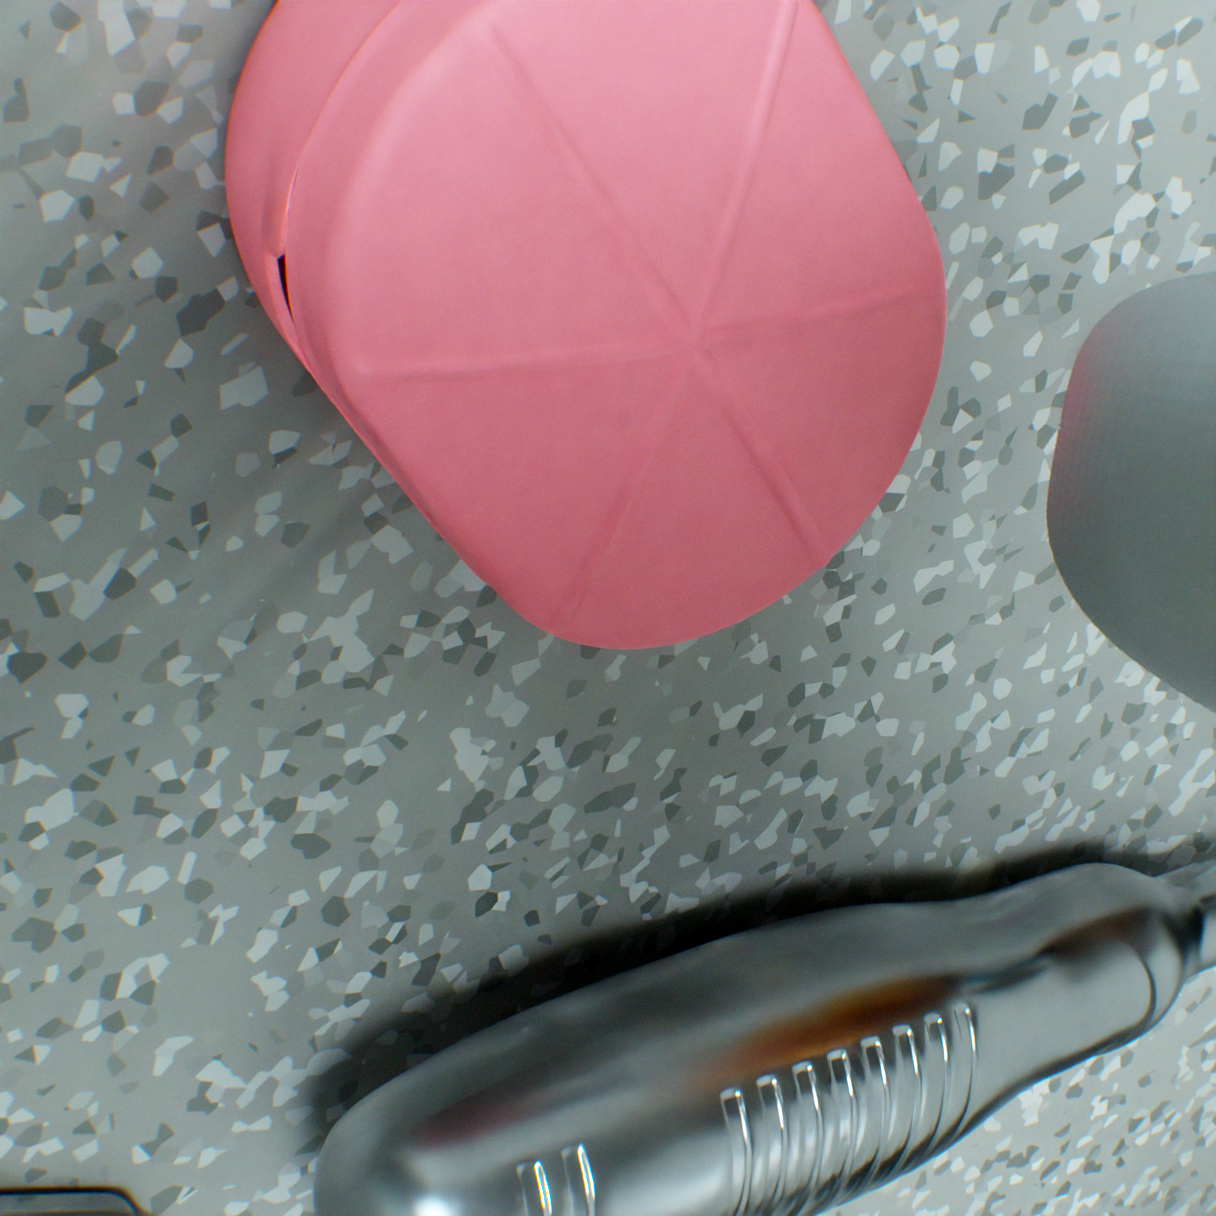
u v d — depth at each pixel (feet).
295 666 0.816
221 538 0.776
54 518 0.740
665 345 0.698
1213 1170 1.297
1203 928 1.079
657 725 0.918
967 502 0.947
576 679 0.885
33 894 0.804
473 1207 0.839
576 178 0.659
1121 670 1.046
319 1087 0.917
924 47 0.828
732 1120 0.892
